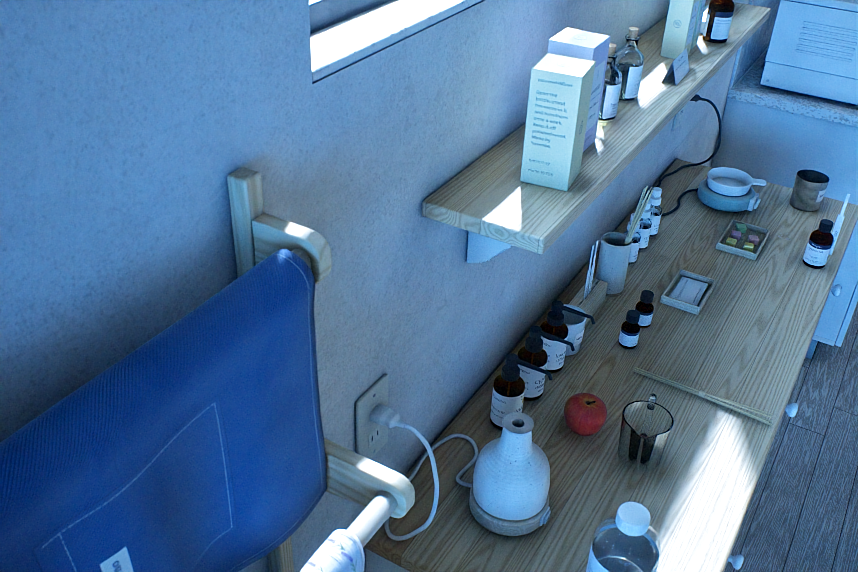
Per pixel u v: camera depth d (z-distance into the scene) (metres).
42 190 0.581
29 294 0.598
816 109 2.491
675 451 1.353
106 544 0.593
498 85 1.161
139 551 0.621
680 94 1.389
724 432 1.393
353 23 0.921
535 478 1.162
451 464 1.314
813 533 2.277
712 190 2.016
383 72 0.903
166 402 0.601
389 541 1.190
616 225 1.941
